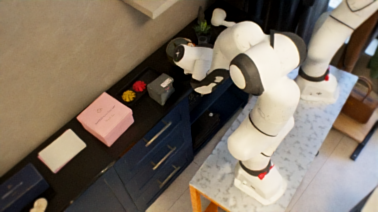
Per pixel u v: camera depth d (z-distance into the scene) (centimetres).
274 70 85.4
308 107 159.2
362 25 157.2
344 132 225.8
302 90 159.4
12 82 123.8
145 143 162.2
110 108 147.8
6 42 113.5
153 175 190.3
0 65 116.4
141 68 172.8
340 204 216.0
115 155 145.1
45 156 146.0
